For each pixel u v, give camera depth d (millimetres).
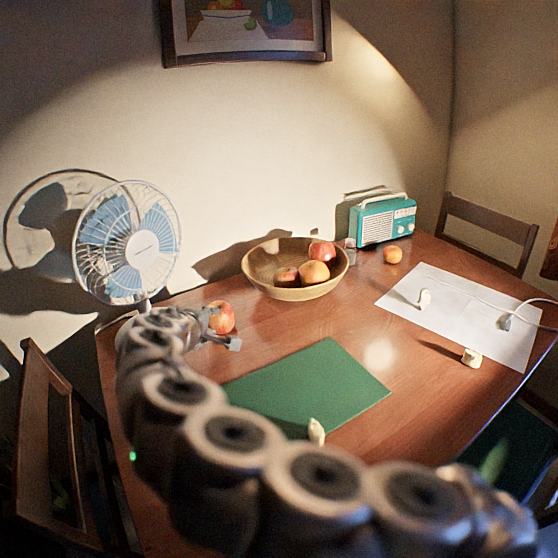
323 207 1111
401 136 1149
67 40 523
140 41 610
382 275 969
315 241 990
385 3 849
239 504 171
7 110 522
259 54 749
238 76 770
